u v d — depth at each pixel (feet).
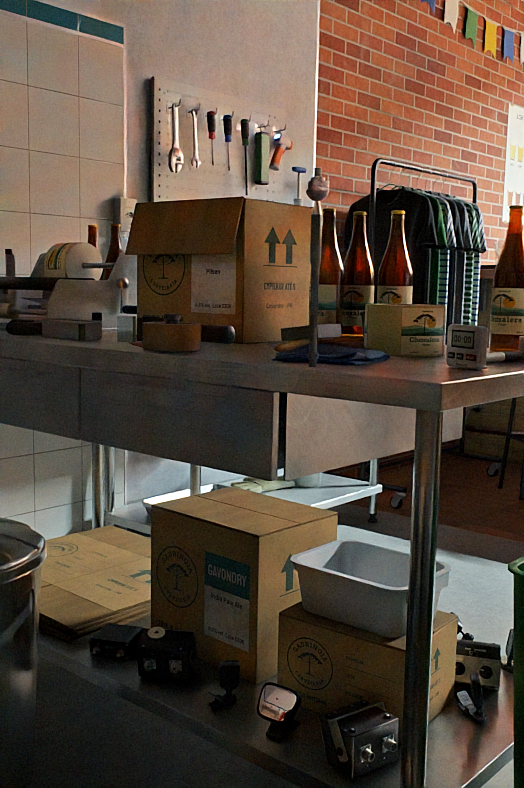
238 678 5.323
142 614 6.694
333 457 4.907
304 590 5.335
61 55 9.367
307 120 12.598
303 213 6.351
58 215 9.546
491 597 9.150
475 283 13.748
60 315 6.775
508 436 13.952
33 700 5.532
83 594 6.804
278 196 12.128
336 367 4.386
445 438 5.872
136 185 10.329
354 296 6.283
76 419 5.597
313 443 4.751
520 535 11.478
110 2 9.779
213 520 5.797
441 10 15.016
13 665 5.212
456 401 3.899
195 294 6.197
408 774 4.206
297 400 4.605
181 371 4.855
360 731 4.579
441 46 15.136
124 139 10.116
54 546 8.014
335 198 13.294
